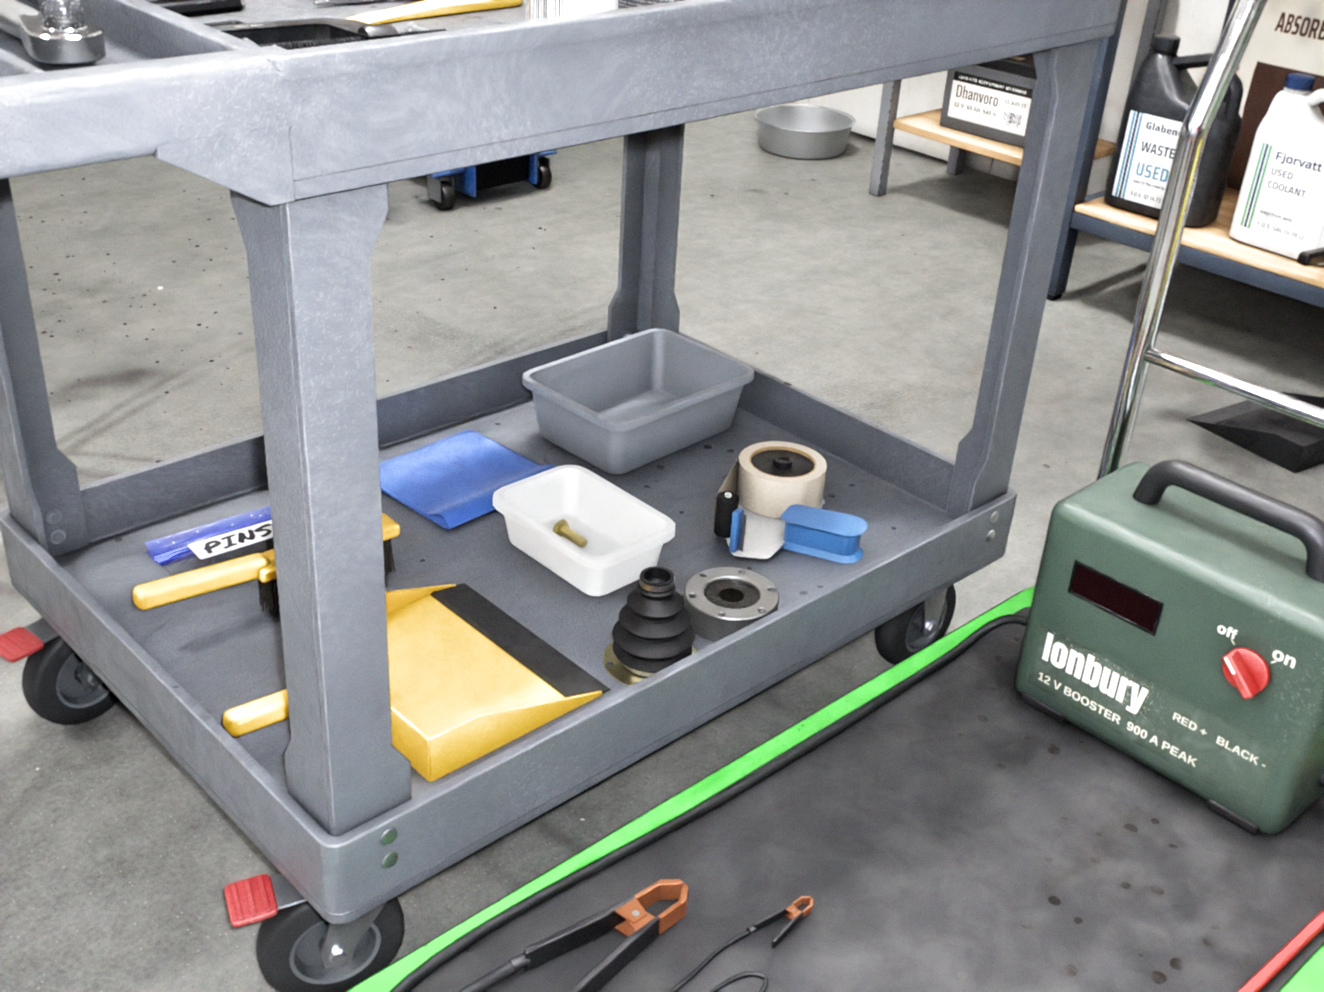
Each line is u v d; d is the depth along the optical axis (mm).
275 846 1186
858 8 1132
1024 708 1427
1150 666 1311
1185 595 1261
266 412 977
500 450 1803
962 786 1320
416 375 2411
